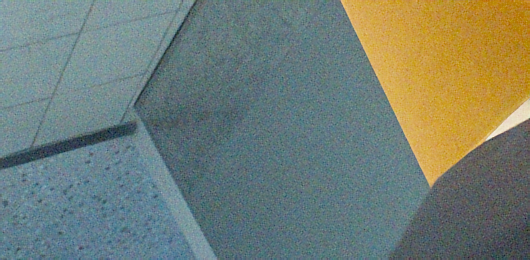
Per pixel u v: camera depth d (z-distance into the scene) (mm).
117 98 2582
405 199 2084
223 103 2401
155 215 3220
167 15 2417
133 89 2589
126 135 2736
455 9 163
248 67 2328
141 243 3331
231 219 2445
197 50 2435
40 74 2335
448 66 163
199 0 2407
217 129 2428
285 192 2309
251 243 2410
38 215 2838
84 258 3203
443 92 165
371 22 177
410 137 177
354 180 2167
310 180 2252
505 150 52
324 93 2188
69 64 2364
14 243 2893
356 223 2181
